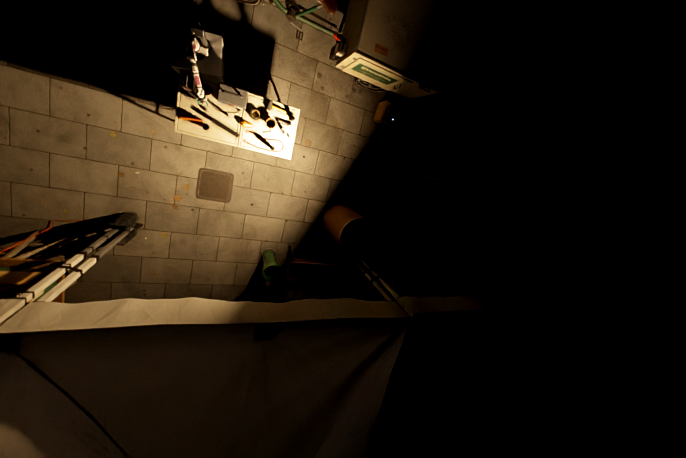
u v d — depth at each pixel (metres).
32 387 1.589
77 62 2.771
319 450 2.246
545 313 3.970
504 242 6.547
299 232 4.314
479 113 4.288
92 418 1.649
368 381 2.701
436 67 3.097
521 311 3.707
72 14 2.660
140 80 3.007
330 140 4.075
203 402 1.915
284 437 2.135
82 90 2.845
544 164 6.283
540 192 6.536
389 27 2.751
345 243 3.681
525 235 5.803
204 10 3.050
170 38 2.544
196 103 2.689
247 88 3.442
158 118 3.170
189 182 3.491
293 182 4.037
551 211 6.958
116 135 3.061
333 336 2.452
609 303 4.665
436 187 5.166
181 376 1.887
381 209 4.817
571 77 5.611
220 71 2.774
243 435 1.996
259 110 2.932
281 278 4.426
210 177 3.569
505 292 5.996
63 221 3.099
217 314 2.089
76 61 2.766
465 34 4.461
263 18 3.292
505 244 6.586
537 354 3.798
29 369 1.561
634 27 4.808
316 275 3.831
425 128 4.688
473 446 3.162
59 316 1.711
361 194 4.564
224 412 1.956
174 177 3.408
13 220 2.928
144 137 3.171
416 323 2.823
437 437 3.208
